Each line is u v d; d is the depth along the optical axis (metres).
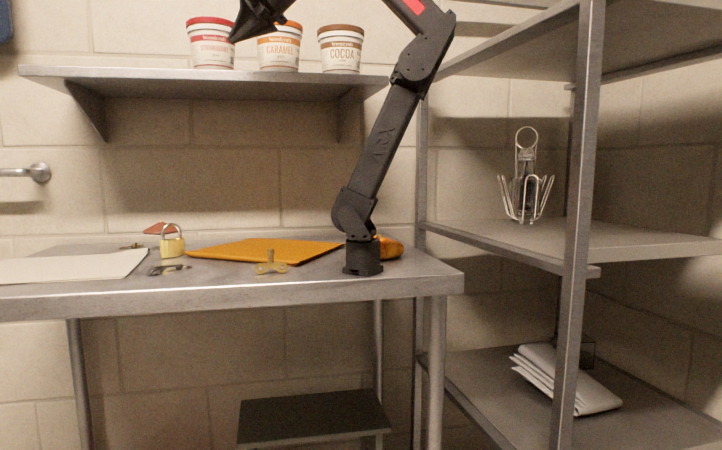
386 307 1.322
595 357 1.237
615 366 1.179
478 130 1.294
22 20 1.021
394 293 0.768
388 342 1.340
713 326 1.004
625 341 1.261
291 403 1.160
